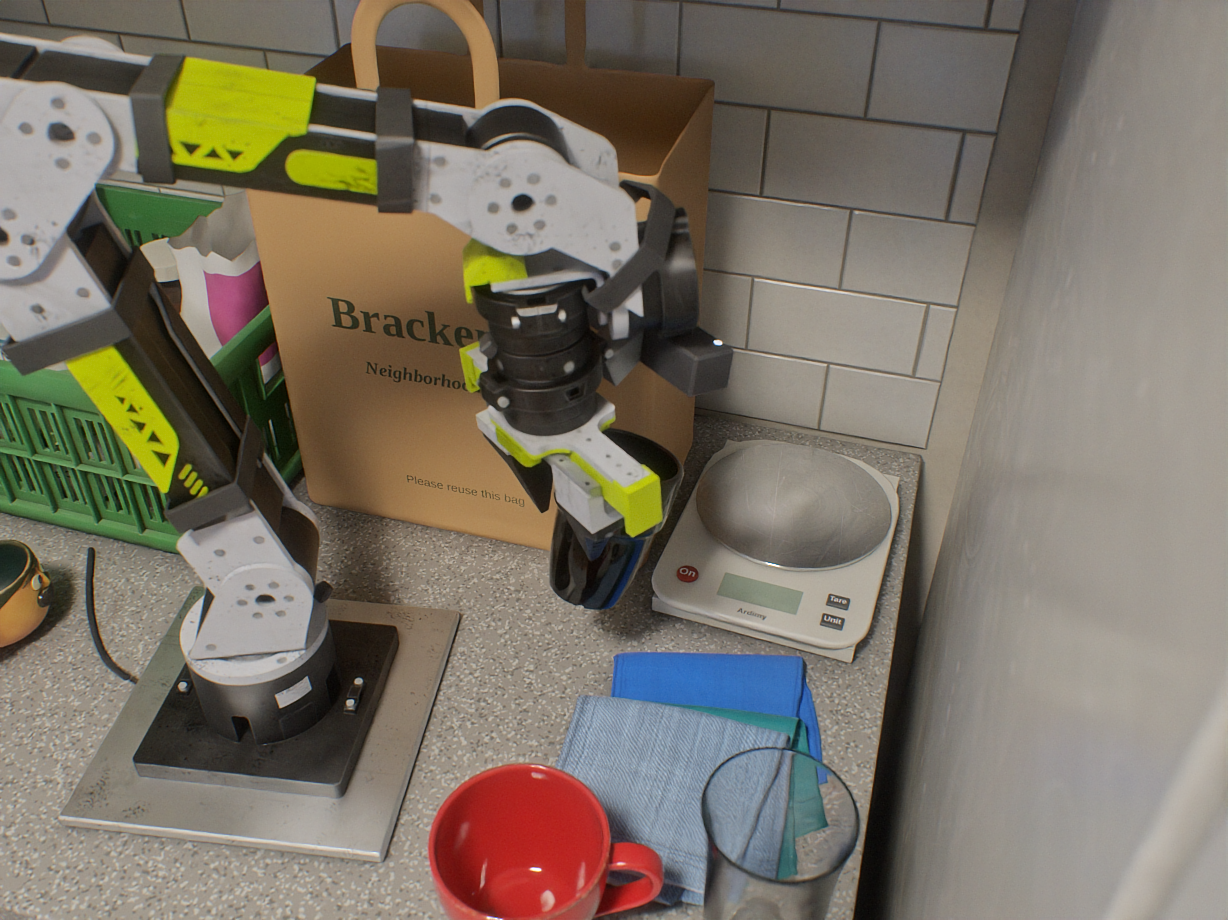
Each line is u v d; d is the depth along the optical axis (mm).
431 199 548
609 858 617
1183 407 274
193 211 1074
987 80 838
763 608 850
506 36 930
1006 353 765
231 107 516
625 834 706
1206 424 251
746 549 894
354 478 951
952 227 913
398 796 736
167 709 773
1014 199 888
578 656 846
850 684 825
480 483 912
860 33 845
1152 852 235
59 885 696
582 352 628
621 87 870
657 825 710
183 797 735
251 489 650
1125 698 275
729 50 882
